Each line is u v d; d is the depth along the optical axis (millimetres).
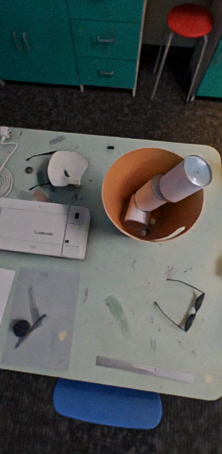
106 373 621
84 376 620
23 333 616
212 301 672
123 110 1722
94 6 1188
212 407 1150
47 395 1178
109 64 1504
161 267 705
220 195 774
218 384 609
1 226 645
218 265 704
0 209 660
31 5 1219
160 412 566
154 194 533
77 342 646
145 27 1688
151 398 610
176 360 628
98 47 1400
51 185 796
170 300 675
